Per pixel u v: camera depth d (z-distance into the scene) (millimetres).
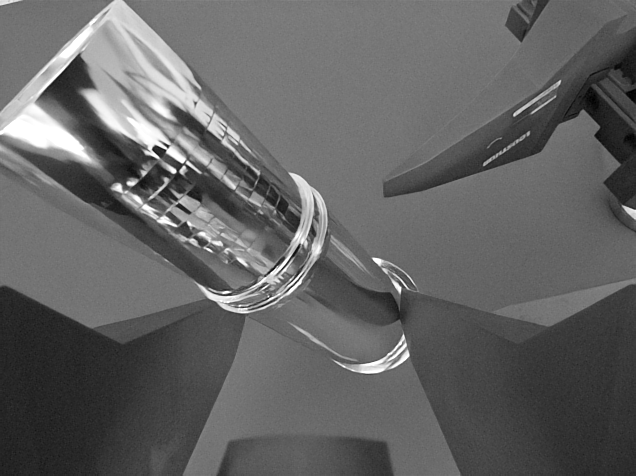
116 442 55
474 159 131
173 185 53
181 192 54
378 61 387
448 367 77
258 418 226
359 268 91
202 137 54
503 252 277
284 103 360
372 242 283
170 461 69
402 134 337
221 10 438
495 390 61
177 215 55
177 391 71
